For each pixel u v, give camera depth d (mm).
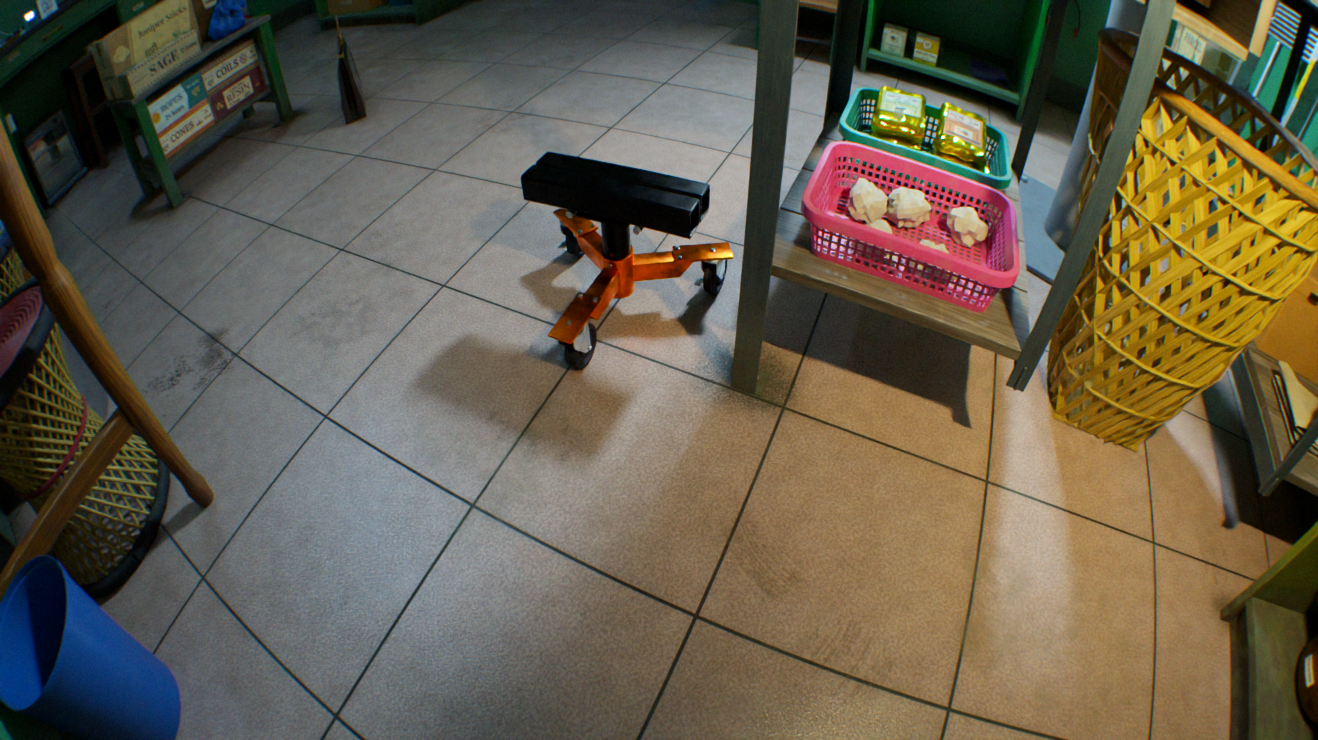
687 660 659
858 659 650
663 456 849
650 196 843
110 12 1652
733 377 916
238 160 1608
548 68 1854
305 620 664
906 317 716
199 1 1346
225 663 605
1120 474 796
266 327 1041
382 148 1524
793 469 832
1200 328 569
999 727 572
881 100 897
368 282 1119
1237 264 474
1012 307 713
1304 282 548
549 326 1023
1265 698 433
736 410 902
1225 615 588
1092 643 622
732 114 1575
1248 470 770
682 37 2049
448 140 1520
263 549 727
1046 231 1222
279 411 899
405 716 597
